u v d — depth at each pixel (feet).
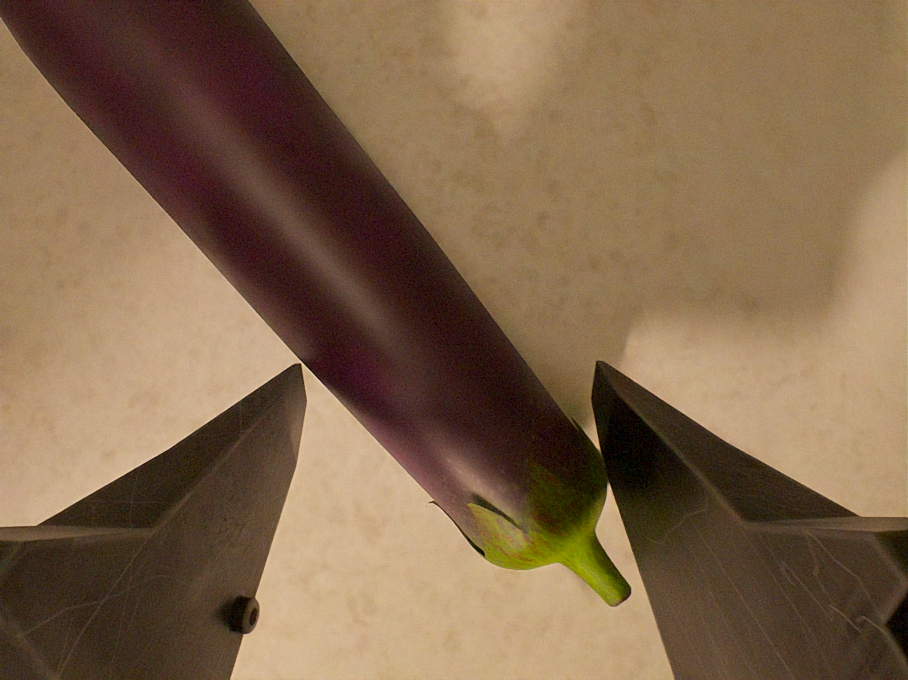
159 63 0.351
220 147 0.353
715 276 0.502
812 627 0.199
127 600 0.217
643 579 0.341
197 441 0.303
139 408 0.469
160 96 0.351
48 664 0.173
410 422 0.352
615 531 0.480
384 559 0.469
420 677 0.463
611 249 0.499
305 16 0.502
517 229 0.496
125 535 0.215
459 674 0.465
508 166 0.500
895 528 0.174
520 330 0.489
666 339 0.495
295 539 0.467
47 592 0.175
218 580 0.290
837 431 0.497
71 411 0.466
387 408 0.355
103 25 0.350
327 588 0.465
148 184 0.382
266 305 0.373
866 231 0.513
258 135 0.355
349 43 0.502
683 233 0.503
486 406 0.349
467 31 0.508
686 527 0.286
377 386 0.353
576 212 0.500
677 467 0.291
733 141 0.512
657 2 0.520
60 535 0.191
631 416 0.341
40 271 0.473
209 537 0.280
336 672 0.460
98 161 0.483
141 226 0.480
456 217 0.494
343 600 0.465
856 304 0.507
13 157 0.479
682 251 0.502
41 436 0.463
